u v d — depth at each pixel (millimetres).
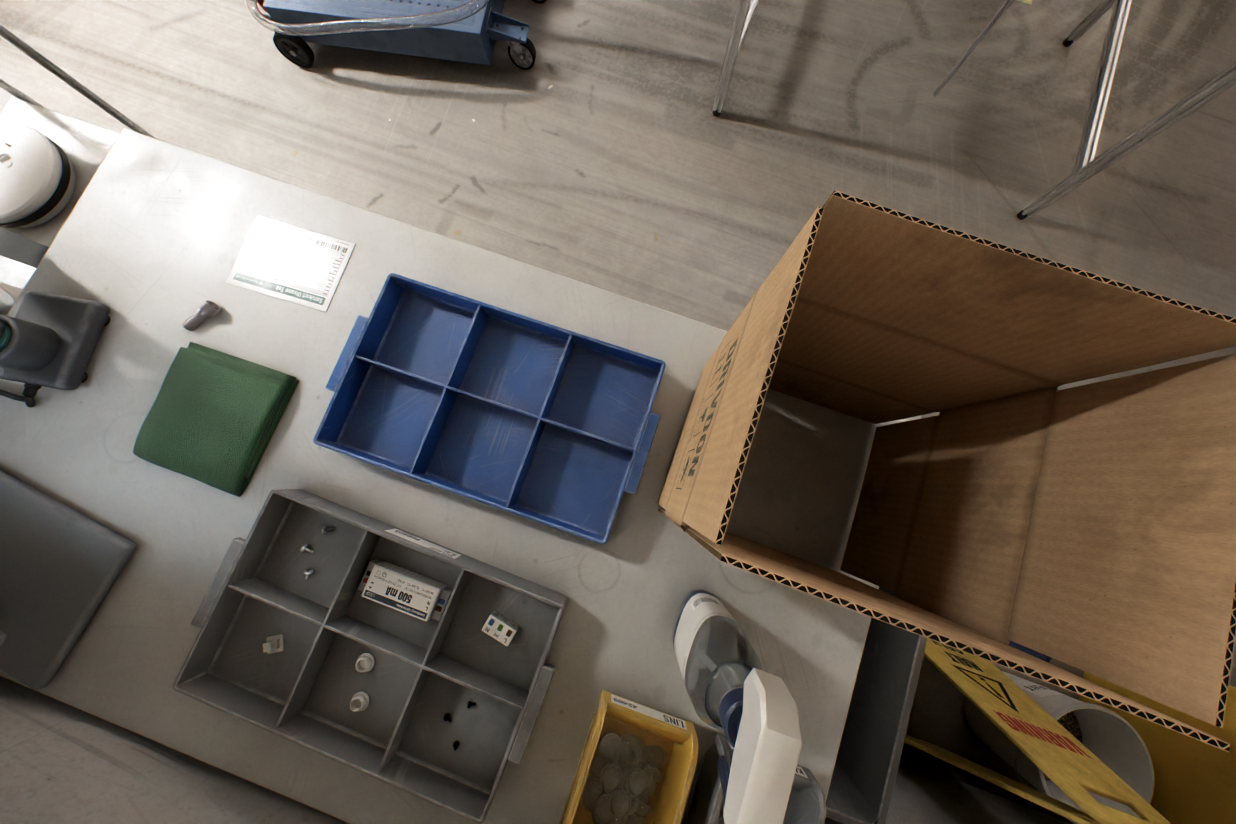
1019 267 211
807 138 1574
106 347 528
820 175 1549
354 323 533
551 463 502
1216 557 193
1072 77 1617
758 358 226
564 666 470
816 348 370
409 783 422
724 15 1661
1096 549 240
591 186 1541
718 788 384
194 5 1666
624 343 529
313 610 459
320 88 1606
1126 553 226
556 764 454
